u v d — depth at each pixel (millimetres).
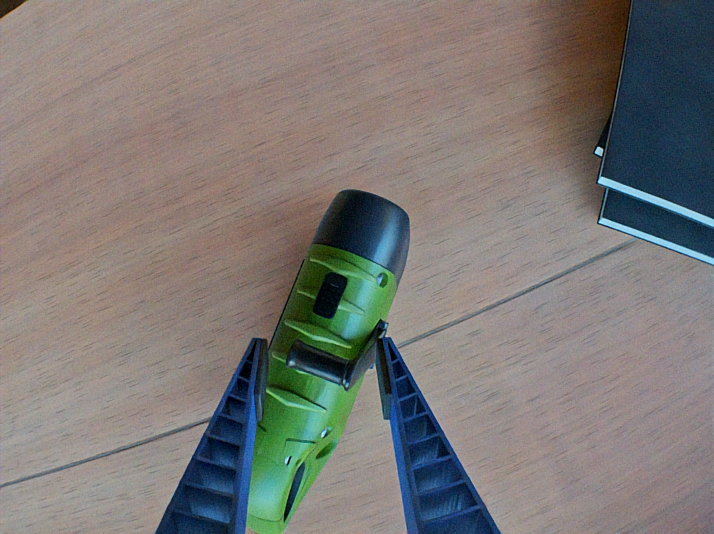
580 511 227
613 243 258
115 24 322
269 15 310
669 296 249
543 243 262
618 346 245
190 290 272
